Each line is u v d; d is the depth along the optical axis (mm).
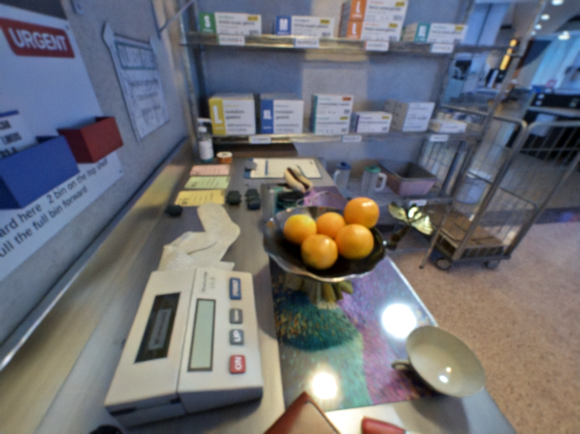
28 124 310
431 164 3864
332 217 450
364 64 1459
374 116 1218
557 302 1585
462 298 1596
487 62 13430
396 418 302
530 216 1570
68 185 372
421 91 1585
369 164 1826
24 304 302
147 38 716
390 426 282
